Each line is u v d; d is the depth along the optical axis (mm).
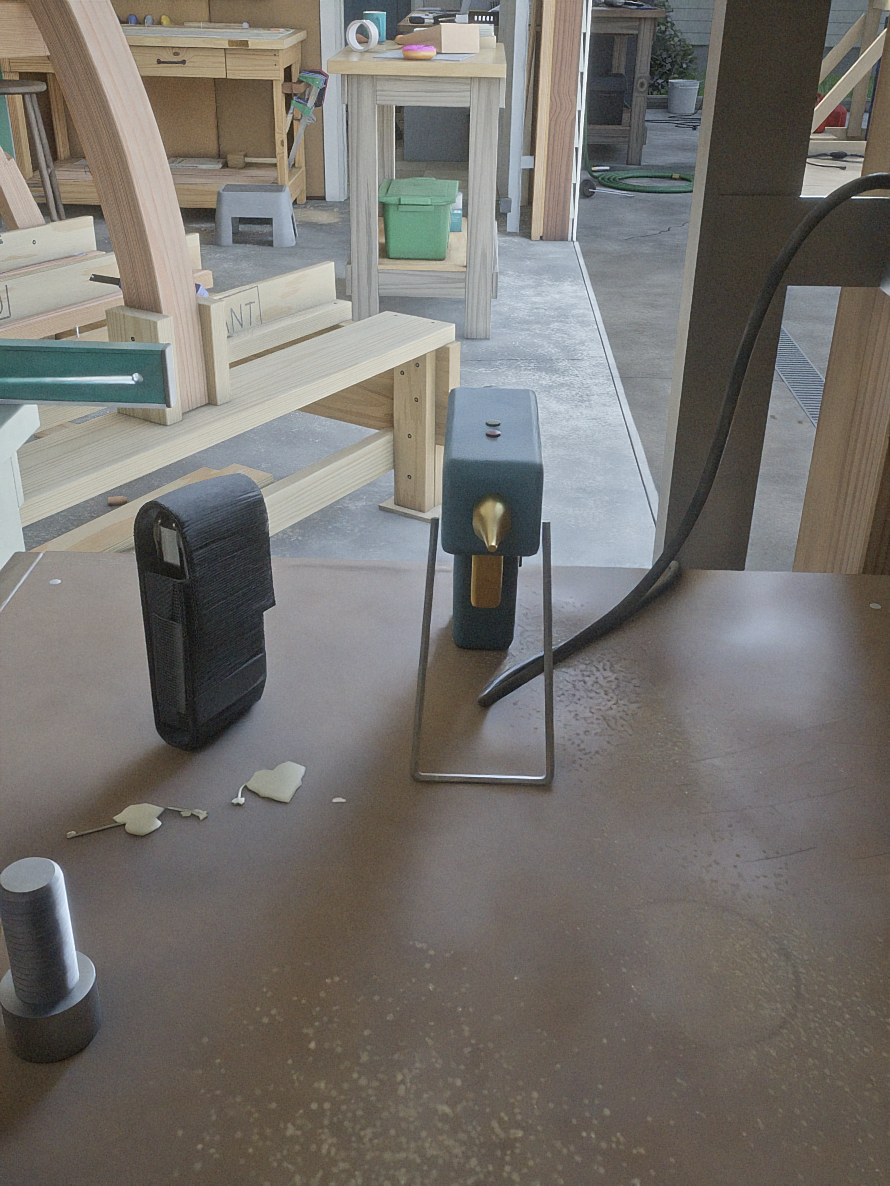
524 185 6271
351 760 544
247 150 6243
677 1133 376
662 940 449
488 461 475
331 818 508
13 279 2611
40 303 2688
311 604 673
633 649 635
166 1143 370
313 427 3359
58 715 572
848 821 512
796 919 460
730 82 669
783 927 456
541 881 476
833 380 817
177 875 475
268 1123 376
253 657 561
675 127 9231
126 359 1225
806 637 651
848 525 775
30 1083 389
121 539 2573
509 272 5018
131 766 538
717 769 543
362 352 2479
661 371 3866
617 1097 387
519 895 468
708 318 730
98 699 585
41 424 2147
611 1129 377
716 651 635
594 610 672
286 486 2506
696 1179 362
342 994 423
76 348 1220
